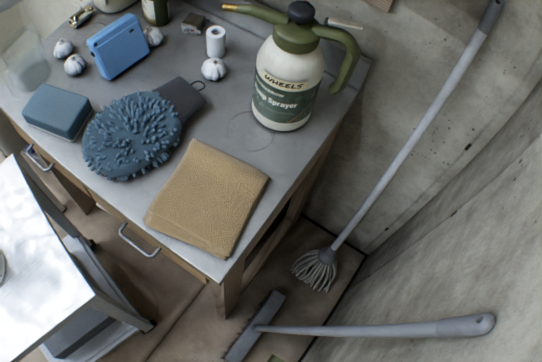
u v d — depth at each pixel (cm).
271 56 73.4
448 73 80.4
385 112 102.3
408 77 88.6
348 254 173.7
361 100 104.2
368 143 116.3
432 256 81.6
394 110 99.7
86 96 90.4
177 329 153.7
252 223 80.9
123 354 146.4
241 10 68.8
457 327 41.9
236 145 88.1
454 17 68.3
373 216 146.4
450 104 86.7
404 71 87.9
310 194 161.6
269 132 90.2
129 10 104.1
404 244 116.8
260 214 81.9
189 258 76.7
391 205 134.0
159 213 77.6
